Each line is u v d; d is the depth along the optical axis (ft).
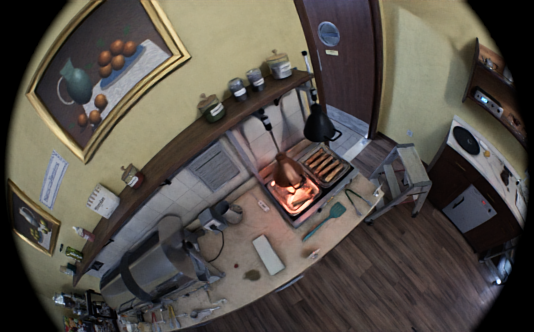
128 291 1.645
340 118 7.580
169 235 2.235
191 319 2.167
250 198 3.612
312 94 1.910
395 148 3.399
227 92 2.256
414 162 2.915
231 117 1.821
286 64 1.879
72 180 1.267
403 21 1.917
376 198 2.566
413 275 2.889
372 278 3.562
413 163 2.917
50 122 0.592
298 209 2.799
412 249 3.418
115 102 1.323
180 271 1.845
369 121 5.853
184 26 1.269
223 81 2.107
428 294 2.144
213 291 2.522
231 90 1.887
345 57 4.561
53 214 1.010
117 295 1.584
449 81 1.894
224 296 2.408
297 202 2.910
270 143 3.379
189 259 2.267
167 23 1.065
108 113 1.304
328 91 6.936
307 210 2.794
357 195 2.742
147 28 0.995
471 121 1.722
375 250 4.066
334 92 6.620
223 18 1.437
